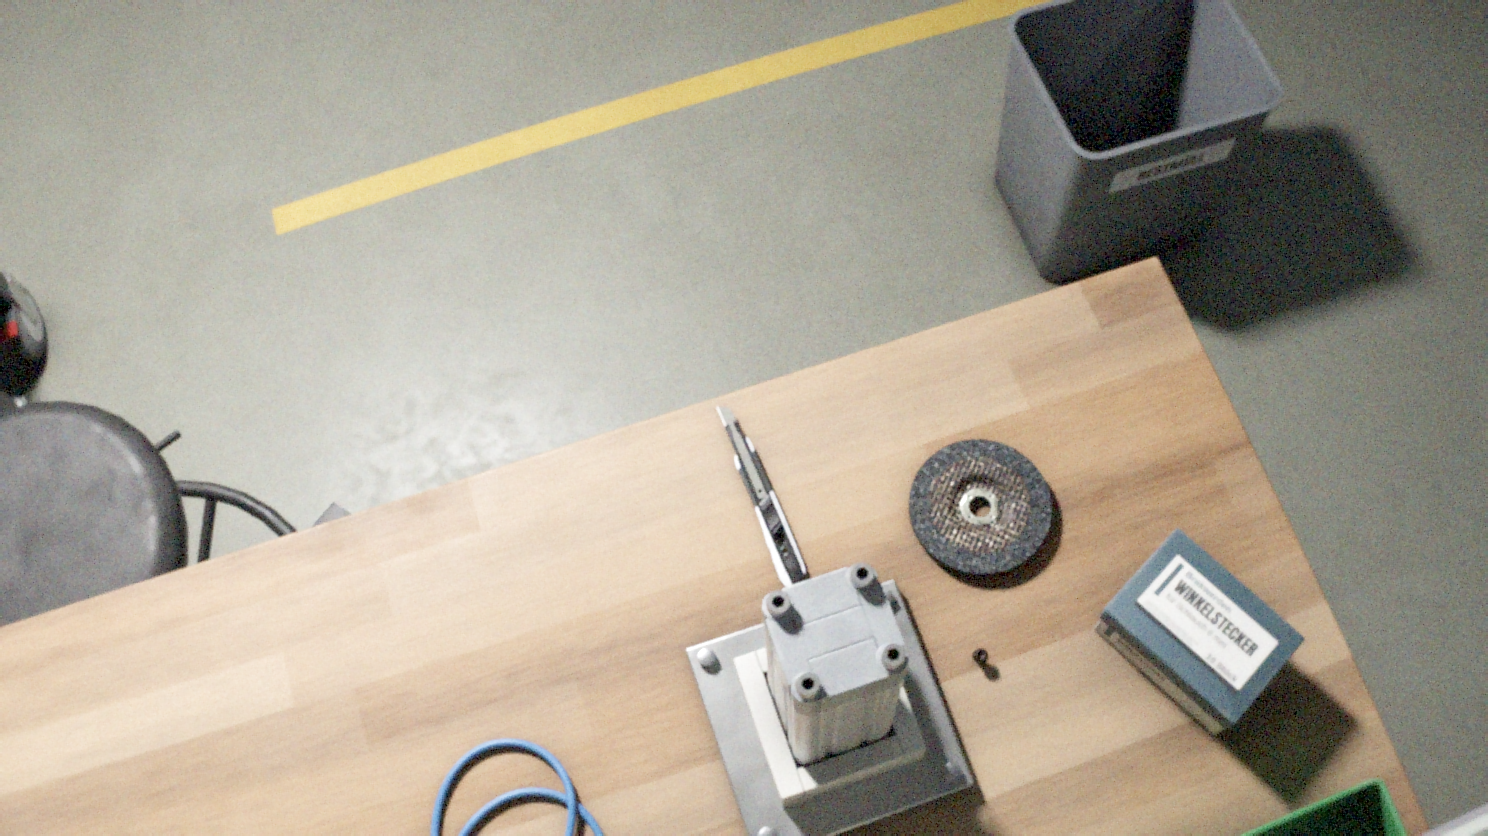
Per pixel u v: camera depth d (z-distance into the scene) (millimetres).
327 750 962
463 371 2084
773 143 2220
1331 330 2051
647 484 1032
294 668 987
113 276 2181
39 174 2271
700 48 2302
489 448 2033
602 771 950
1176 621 922
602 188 2200
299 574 1015
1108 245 2025
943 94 2245
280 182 2235
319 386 2085
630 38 2316
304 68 2327
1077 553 997
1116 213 1936
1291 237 2117
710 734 958
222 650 994
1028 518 999
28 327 2060
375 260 2167
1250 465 1017
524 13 2349
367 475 2024
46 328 2149
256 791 952
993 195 2166
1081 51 1974
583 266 2146
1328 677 951
